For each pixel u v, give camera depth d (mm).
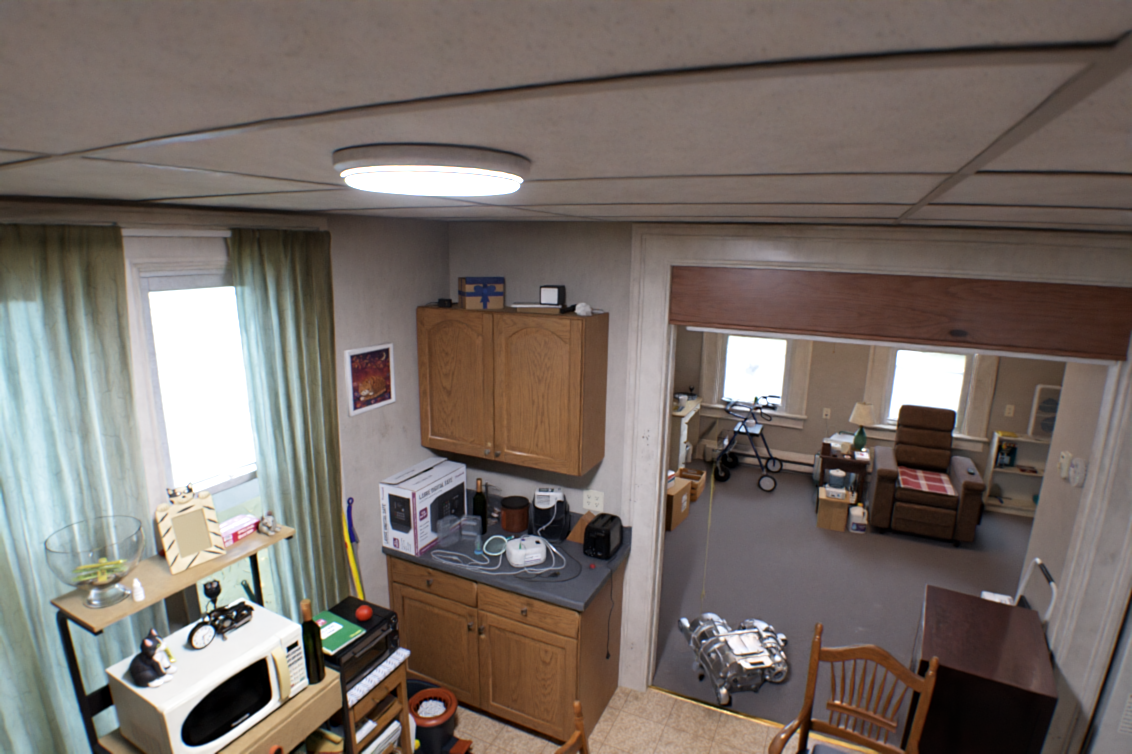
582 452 2779
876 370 5980
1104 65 351
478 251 3144
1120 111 465
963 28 330
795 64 404
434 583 2904
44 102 514
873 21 329
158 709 1488
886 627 3791
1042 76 401
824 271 2470
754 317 2629
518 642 2749
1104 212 1354
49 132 653
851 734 2216
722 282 2660
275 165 981
